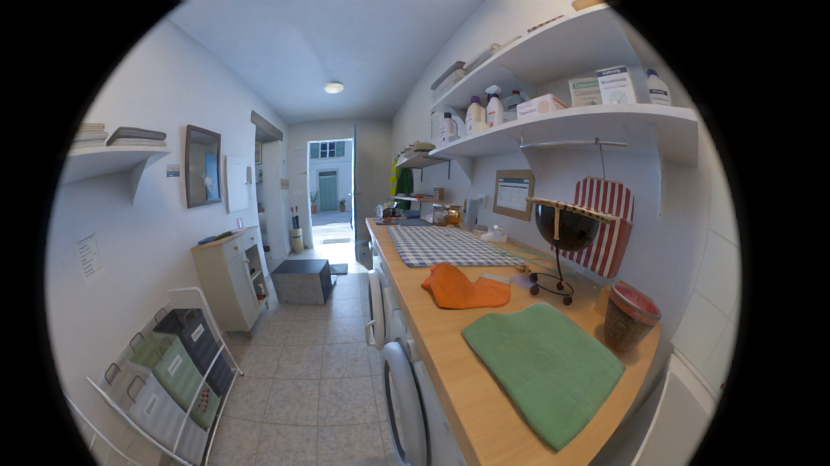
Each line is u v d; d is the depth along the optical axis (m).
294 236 3.307
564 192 0.487
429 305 0.293
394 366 0.444
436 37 0.739
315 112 2.330
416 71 1.334
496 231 0.709
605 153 0.274
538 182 0.593
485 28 0.405
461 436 0.125
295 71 1.109
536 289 0.309
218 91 0.688
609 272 0.237
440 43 0.814
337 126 2.823
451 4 0.333
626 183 0.239
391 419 0.631
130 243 0.363
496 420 0.124
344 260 3.107
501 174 0.796
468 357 0.195
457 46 0.709
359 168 3.265
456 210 0.990
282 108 1.914
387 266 0.449
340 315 1.762
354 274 2.611
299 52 0.817
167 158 0.505
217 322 1.178
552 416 0.098
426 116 1.537
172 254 0.726
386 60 1.142
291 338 1.427
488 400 0.144
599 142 0.198
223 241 0.975
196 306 0.963
